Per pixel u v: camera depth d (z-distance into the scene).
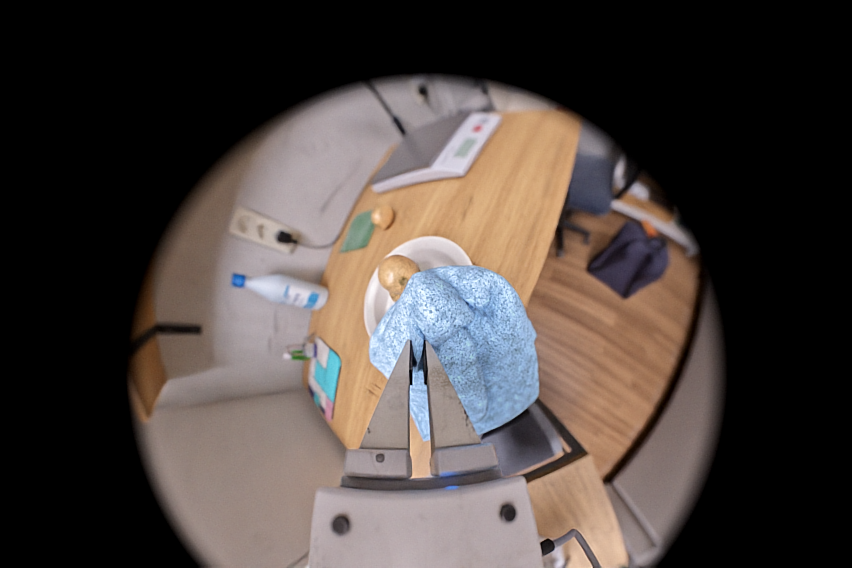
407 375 0.089
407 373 0.090
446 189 0.171
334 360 0.335
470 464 0.055
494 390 0.157
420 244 0.155
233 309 0.218
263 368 0.354
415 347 0.108
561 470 0.188
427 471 0.232
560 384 0.742
